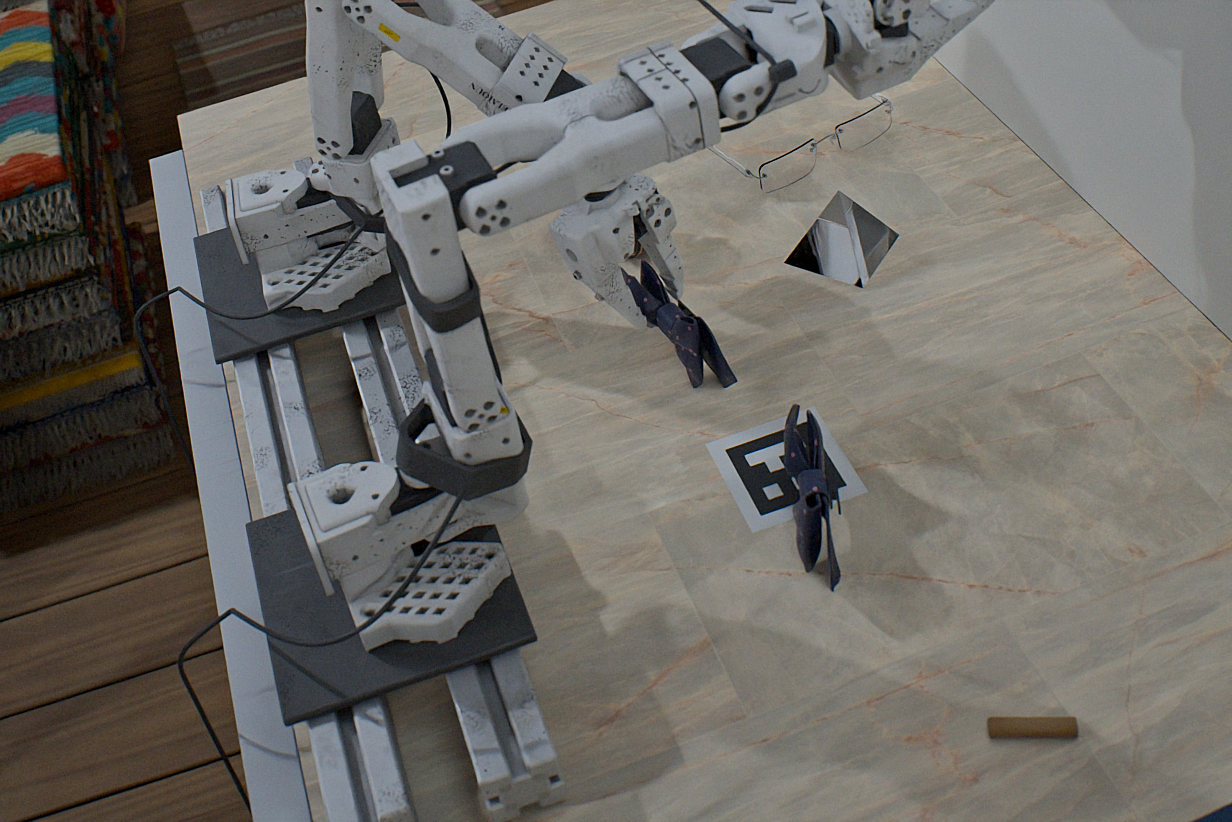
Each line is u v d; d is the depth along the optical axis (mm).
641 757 719
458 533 777
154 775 1739
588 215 896
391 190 666
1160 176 896
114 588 1997
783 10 726
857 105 1136
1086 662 713
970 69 1111
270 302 983
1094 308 912
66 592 2005
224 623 838
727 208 1063
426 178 669
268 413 919
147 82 3130
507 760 696
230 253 1051
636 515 848
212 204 1115
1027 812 655
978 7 746
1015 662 721
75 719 1826
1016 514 796
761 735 716
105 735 1798
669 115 679
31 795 1741
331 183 956
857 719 713
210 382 1013
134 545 2058
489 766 687
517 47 884
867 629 755
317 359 1009
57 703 1851
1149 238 928
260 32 3210
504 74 853
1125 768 662
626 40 1273
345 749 713
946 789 673
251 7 3321
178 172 1235
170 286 1109
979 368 891
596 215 892
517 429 739
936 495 818
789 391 906
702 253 1027
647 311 938
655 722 734
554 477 883
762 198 1065
